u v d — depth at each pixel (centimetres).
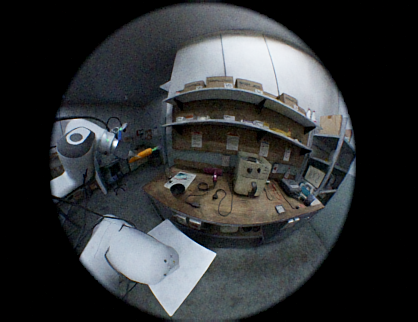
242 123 46.0
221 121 50.5
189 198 49.5
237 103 55.5
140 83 85.1
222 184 65.0
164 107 241.1
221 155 82.5
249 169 39.8
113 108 98.7
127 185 151.4
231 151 75.9
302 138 31.3
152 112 248.0
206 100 63.5
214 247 59.6
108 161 130.5
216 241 68.7
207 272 25.4
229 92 42.7
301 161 39.6
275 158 59.3
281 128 44.8
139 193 139.8
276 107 33.8
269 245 34.9
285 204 27.8
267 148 60.3
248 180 43.5
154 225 80.4
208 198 50.1
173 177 73.2
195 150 87.7
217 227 80.4
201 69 46.5
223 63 35.6
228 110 61.6
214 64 39.1
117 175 108.0
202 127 76.2
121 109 138.9
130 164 229.3
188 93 49.0
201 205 44.2
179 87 64.0
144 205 112.7
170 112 80.9
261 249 35.9
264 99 32.2
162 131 274.9
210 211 39.7
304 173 39.9
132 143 226.6
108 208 54.6
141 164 313.4
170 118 84.0
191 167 96.3
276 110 38.5
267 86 32.5
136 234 6.5
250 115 55.8
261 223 24.9
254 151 67.4
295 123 31.7
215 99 60.6
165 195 49.3
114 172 97.7
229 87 38.0
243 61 26.0
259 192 42.5
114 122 129.7
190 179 71.7
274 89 29.9
